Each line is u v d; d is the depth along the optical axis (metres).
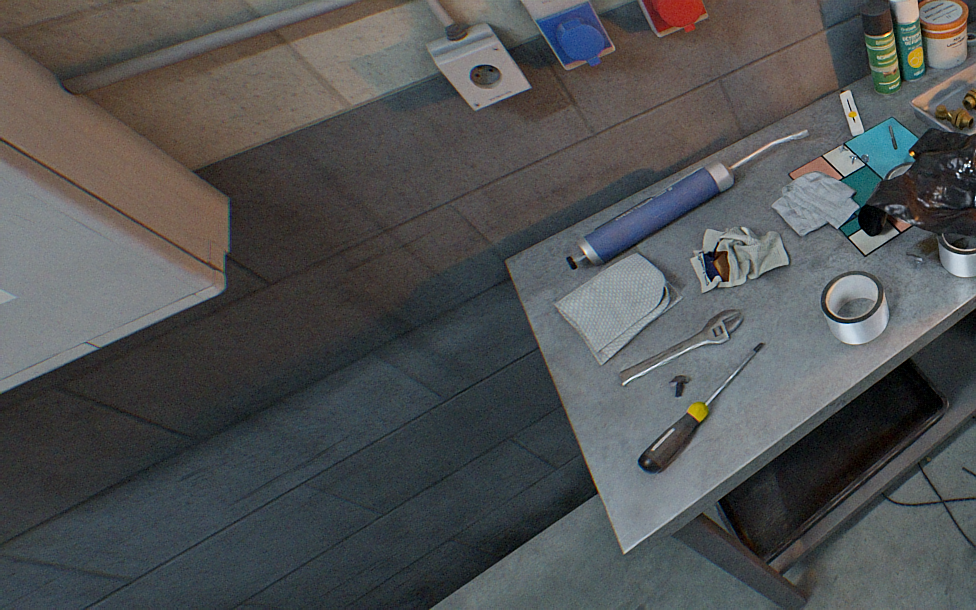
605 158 1.153
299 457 1.105
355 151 0.901
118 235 0.639
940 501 1.613
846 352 0.967
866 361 0.955
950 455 1.701
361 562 1.319
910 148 1.220
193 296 0.707
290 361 1.005
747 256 1.079
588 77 1.051
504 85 0.926
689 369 0.963
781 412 0.908
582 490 1.642
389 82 0.880
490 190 1.054
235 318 0.923
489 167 1.031
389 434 1.191
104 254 0.640
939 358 1.698
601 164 1.155
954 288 1.035
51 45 0.671
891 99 1.380
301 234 0.916
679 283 1.075
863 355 0.962
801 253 1.103
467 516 1.436
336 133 0.874
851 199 1.164
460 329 1.162
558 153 1.092
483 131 0.994
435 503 1.356
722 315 1.013
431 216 1.017
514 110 1.006
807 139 1.307
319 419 1.089
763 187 1.219
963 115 1.271
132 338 0.859
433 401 1.212
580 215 1.187
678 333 1.008
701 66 1.172
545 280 1.097
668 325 1.019
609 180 1.184
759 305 1.035
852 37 1.361
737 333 1.001
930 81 1.415
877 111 1.355
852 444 1.550
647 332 1.013
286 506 1.141
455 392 1.231
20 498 0.881
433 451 1.277
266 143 0.832
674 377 0.941
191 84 0.756
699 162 1.279
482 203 1.057
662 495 0.840
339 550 1.267
